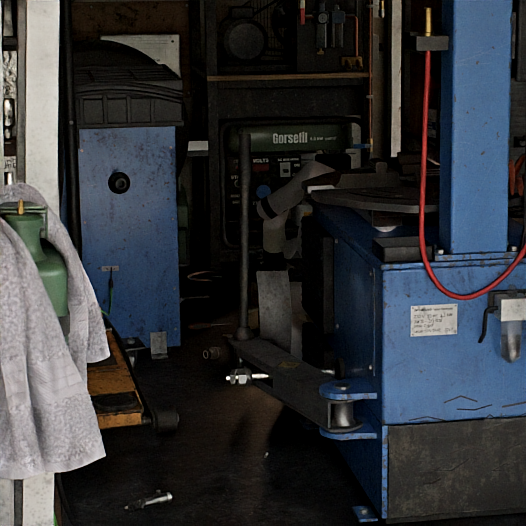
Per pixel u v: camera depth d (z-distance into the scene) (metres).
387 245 3.345
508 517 3.421
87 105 4.504
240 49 5.917
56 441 1.853
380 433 3.339
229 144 5.968
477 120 3.215
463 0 3.154
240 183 3.843
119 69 4.892
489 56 3.190
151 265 4.666
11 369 1.804
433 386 3.325
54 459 1.857
